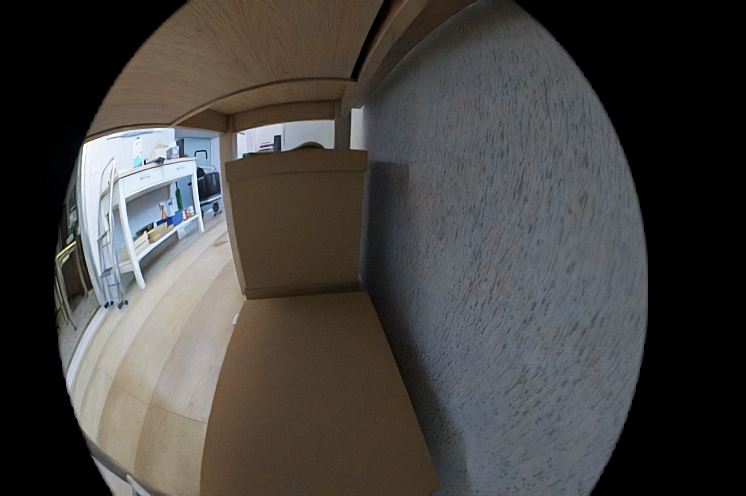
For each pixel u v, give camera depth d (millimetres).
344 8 62
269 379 230
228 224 634
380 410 207
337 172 313
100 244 380
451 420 208
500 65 61
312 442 171
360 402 215
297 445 166
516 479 74
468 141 152
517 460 84
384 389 230
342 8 62
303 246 371
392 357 273
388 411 205
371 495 127
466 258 193
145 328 520
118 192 378
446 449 207
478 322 175
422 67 183
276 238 352
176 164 979
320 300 375
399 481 137
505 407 121
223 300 758
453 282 221
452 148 184
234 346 265
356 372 251
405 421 194
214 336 585
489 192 142
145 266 1039
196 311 677
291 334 300
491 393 144
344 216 357
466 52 90
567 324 66
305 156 285
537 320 98
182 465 212
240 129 483
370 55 154
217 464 123
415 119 254
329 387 230
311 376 242
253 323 311
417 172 284
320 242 374
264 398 206
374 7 59
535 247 98
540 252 93
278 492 120
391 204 423
